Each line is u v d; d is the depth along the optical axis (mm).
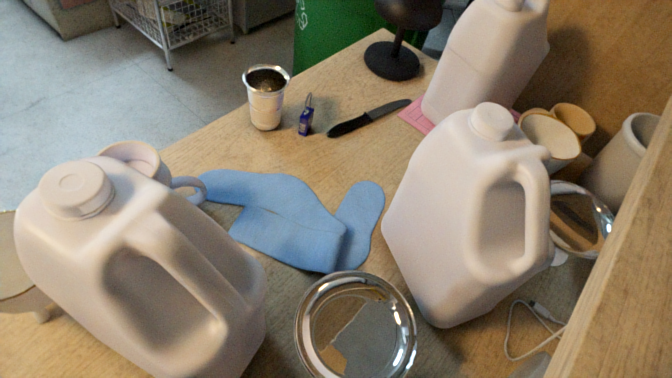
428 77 882
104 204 290
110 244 260
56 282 288
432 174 441
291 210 611
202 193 570
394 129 763
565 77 820
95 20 1973
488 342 544
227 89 1925
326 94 789
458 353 528
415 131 770
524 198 417
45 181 278
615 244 260
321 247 564
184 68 1960
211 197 600
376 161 706
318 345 444
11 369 431
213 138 672
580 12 740
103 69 1860
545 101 875
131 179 310
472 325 555
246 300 341
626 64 738
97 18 1975
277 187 632
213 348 317
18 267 448
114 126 1675
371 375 434
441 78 704
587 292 245
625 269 242
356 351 450
